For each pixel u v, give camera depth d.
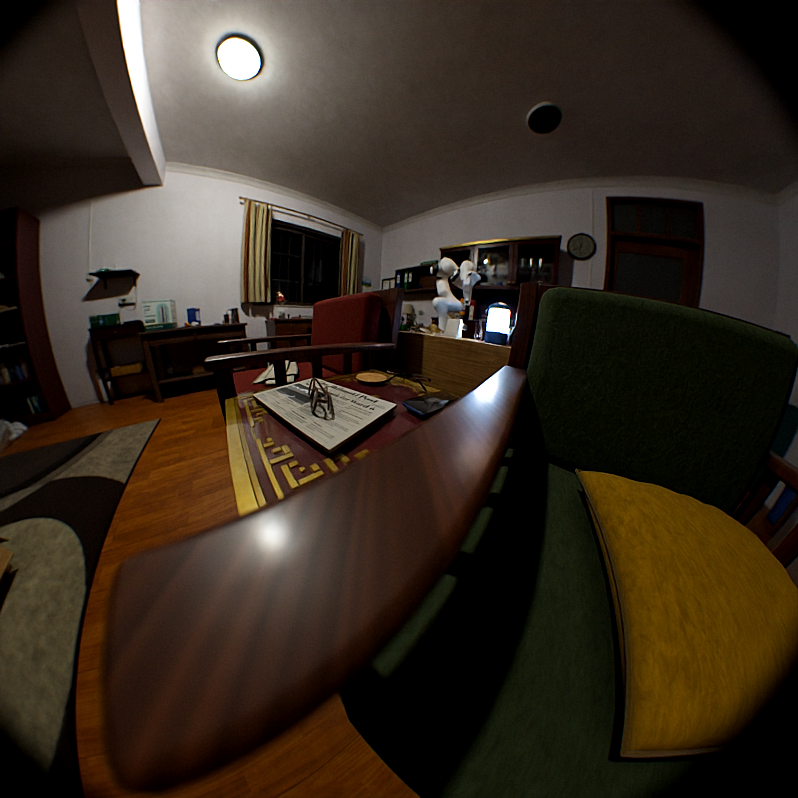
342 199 2.123
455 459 0.103
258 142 0.952
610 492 0.138
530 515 0.204
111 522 0.288
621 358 0.200
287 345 2.067
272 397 0.373
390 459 0.104
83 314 0.741
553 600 0.092
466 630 0.092
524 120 0.560
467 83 0.431
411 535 0.059
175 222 1.139
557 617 0.076
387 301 0.793
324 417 0.309
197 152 0.815
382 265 3.361
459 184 1.574
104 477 0.417
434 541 0.056
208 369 0.355
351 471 0.093
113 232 0.723
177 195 1.022
